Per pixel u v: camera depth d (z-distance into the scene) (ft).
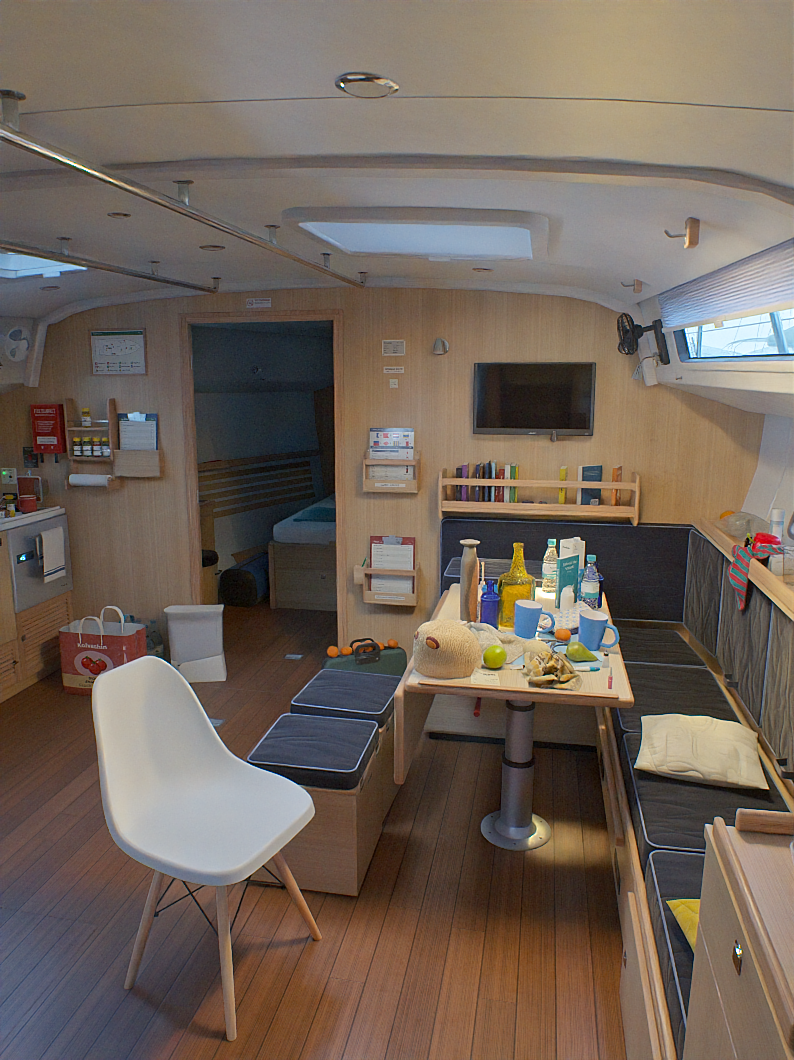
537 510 11.147
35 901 7.395
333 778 7.290
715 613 9.869
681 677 9.464
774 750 7.252
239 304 12.091
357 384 11.959
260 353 19.886
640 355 10.879
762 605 7.849
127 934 6.964
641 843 6.236
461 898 7.503
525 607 7.926
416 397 11.816
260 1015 6.058
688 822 6.301
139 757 6.616
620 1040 5.802
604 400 11.277
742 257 5.912
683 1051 3.957
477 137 4.097
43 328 12.705
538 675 6.751
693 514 11.327
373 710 8.627
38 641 12.786
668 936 5.009
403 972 6.530
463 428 11.762
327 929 7.063
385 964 6.624
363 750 7.693
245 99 3.656
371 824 8.030
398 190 5.527
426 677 6.989
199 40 2.967
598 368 11.210
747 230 5.257
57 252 7.521
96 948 6.777
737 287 6.494
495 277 10.667
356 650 11.230
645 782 6.977
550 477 11.641
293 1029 5.923
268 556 18.637
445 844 8.408
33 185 5.240
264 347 19.941
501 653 7.125
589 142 4.025
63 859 8.080
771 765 7.920
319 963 6.633
